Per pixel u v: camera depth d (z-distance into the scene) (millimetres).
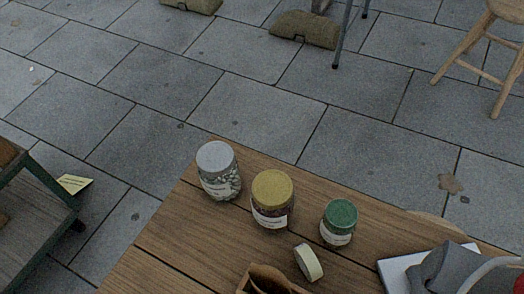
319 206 623
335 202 529
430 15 2058
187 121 1755
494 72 1766
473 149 1524
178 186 671
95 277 1347
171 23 2229
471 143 1542
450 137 1569
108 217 1488
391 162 1523
